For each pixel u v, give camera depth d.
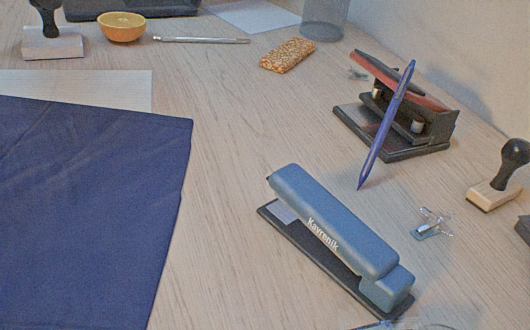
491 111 0.591
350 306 0.328
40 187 0.390
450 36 0.640
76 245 0.343
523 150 0.398
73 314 0.296
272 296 0.328
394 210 0.421
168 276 0.333
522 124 0.550
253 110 0.543
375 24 0.803
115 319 0.296
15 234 0.345
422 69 0.704
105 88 0.546
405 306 0.326
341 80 0.637
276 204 0.398
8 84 0.529
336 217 0.337
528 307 0.345
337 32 0.746
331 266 0.348
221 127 0.504
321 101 0.580
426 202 0.435
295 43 0.694
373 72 0.468
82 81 0.554
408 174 0.470
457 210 0.431
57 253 0.335
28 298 0.303
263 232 0.379
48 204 0.375
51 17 0.588
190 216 0.385
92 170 0.416
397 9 0.740
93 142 0.451
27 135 0.449
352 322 0.318
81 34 0.670
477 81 0.606
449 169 0.485
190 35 0.712
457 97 0.644
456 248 0.389
